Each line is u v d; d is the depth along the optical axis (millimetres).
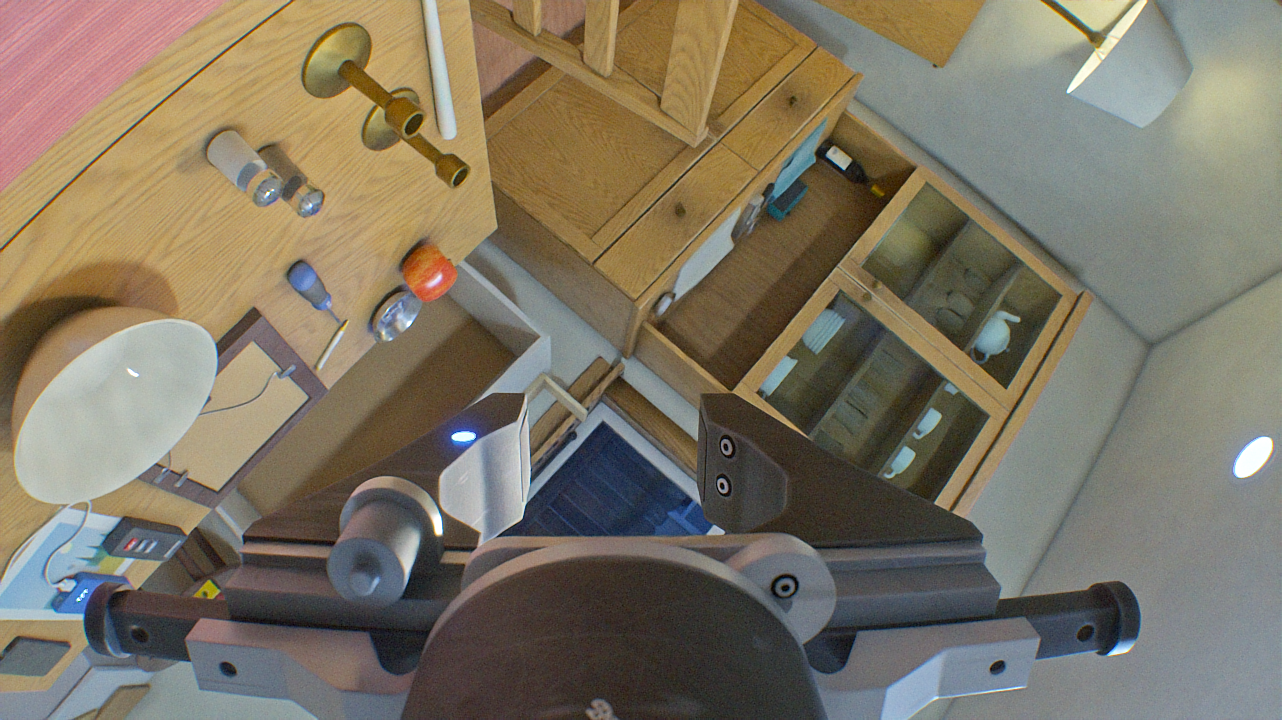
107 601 111
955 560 123
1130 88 1857
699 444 199
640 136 2445
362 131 830
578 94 2480
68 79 473
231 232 757
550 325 2692
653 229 2326
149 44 517
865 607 116
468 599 95
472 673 77
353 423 2496
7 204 491
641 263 2284
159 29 516
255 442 1070
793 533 130
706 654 78
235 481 1081
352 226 947
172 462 909
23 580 780
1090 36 1965
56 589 855
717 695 72
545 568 93
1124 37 1785
